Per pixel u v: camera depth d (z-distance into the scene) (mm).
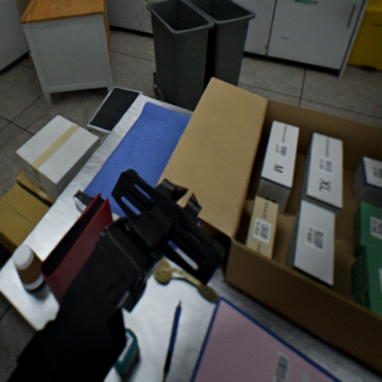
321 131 844
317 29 2340
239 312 623
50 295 696
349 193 798
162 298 663
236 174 691
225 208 627
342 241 706
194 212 387
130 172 418
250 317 614
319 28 2328
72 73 2401
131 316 643
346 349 534
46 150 1412
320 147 796
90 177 954
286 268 530
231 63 1970
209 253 335
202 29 1751
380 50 2360
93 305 265
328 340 561
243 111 848
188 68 1910
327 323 531
